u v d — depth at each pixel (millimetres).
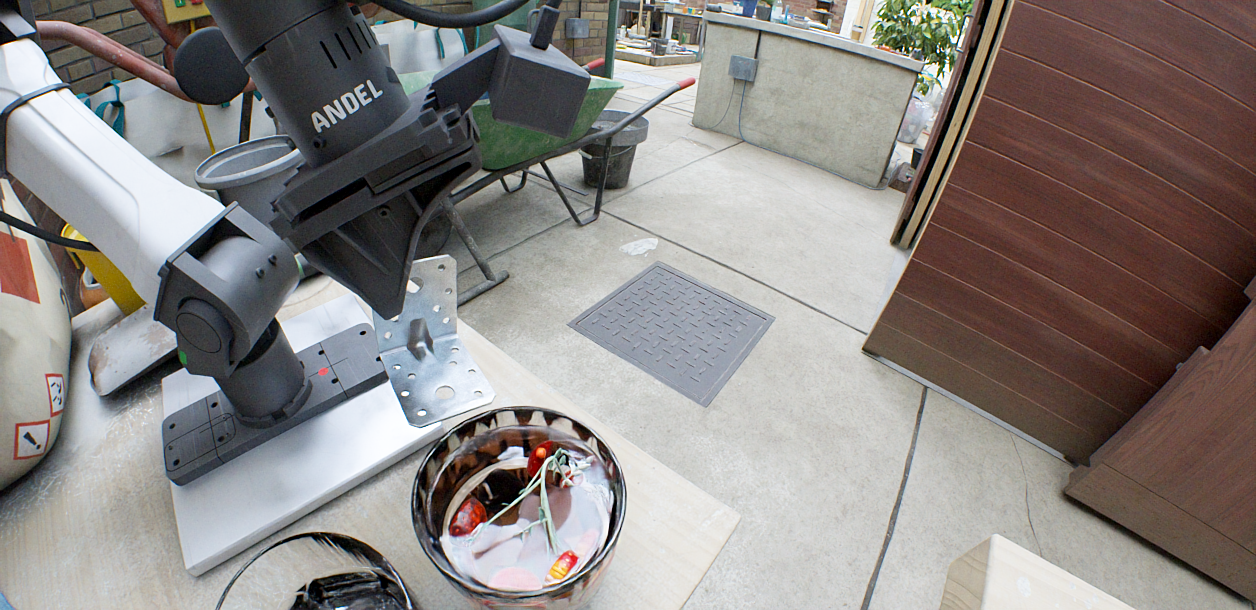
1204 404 544
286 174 425
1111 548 752
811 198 2323
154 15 511
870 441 1066
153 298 187
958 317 1084
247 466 249
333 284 438
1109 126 637
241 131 988
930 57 4134
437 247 1514
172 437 242
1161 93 526
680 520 276
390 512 258
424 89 206
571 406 345
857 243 1958
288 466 257
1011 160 827
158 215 178
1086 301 820
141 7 488
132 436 254
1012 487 939
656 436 1052
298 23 129
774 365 1275
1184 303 634
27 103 120
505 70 137
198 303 191
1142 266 690
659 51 5592
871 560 808
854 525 876
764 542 848
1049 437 1008
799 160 2830
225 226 218
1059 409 961
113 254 173
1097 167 692
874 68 2264
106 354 293
